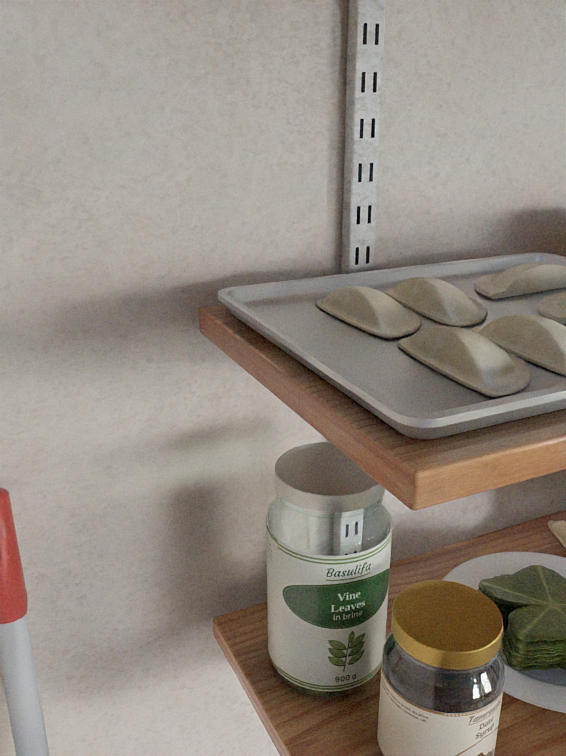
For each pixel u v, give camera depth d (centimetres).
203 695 68.3
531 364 41.2
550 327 40.9
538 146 63.8
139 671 64.1
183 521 60.8
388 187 58.6
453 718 43.9
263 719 54.5
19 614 51.9
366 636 52.9
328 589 50.4
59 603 58.3
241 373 58.5
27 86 45.1
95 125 47.6
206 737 70.3
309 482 50.0
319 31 51.9
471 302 50.0
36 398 51.9
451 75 57.7
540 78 61.5
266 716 53.7
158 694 65.9
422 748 45.3
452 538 76.0
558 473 79.9
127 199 50.1
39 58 44.9
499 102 60.5
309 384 39.2
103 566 58.9
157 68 48.1
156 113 49.0
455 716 43.9
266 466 62.6
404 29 54.7
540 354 40.7
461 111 59.2
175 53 48.2
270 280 56.9
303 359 40.8
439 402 36.2
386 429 34.0
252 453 61.6
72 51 45.6
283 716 53.3
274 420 61.4
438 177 60.4
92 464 55.5
